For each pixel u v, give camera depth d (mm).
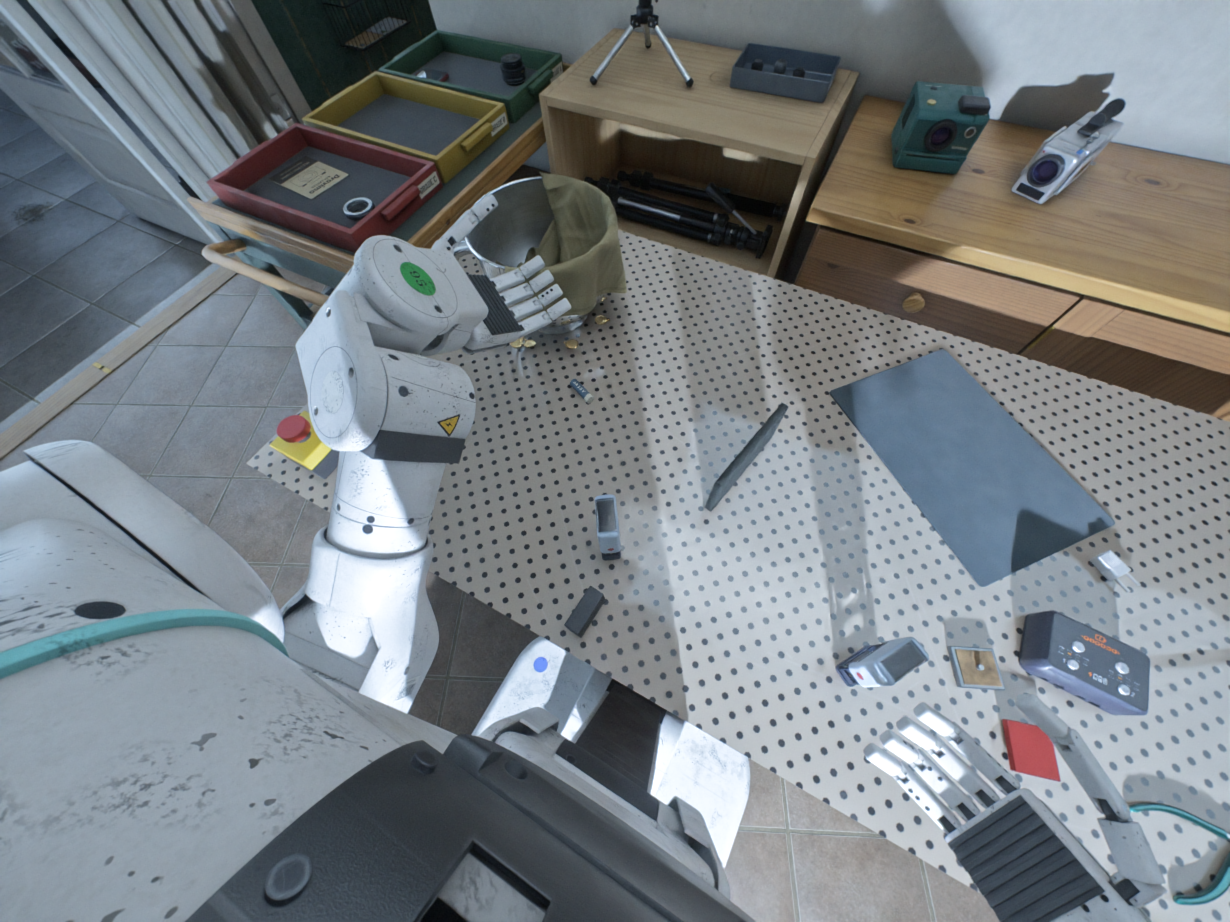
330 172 978
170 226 2157
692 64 984
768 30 972
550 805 112
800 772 479
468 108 1063
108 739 78
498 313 491
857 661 500
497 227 728
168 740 81
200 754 81
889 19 879
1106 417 675
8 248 2183
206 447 1616
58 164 2526
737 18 979
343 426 302
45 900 61
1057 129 896
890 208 796
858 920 992
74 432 1662
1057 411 682
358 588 343
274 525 1468
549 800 115
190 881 66
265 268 1082
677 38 1056
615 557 587
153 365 1806
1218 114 793
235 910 62
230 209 943
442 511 631
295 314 1196
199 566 160
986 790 357
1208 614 542
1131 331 741
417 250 361
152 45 1398
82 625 95
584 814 116
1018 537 589
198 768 79
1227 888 422
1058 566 573
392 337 342
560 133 1029
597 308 808
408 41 2260
